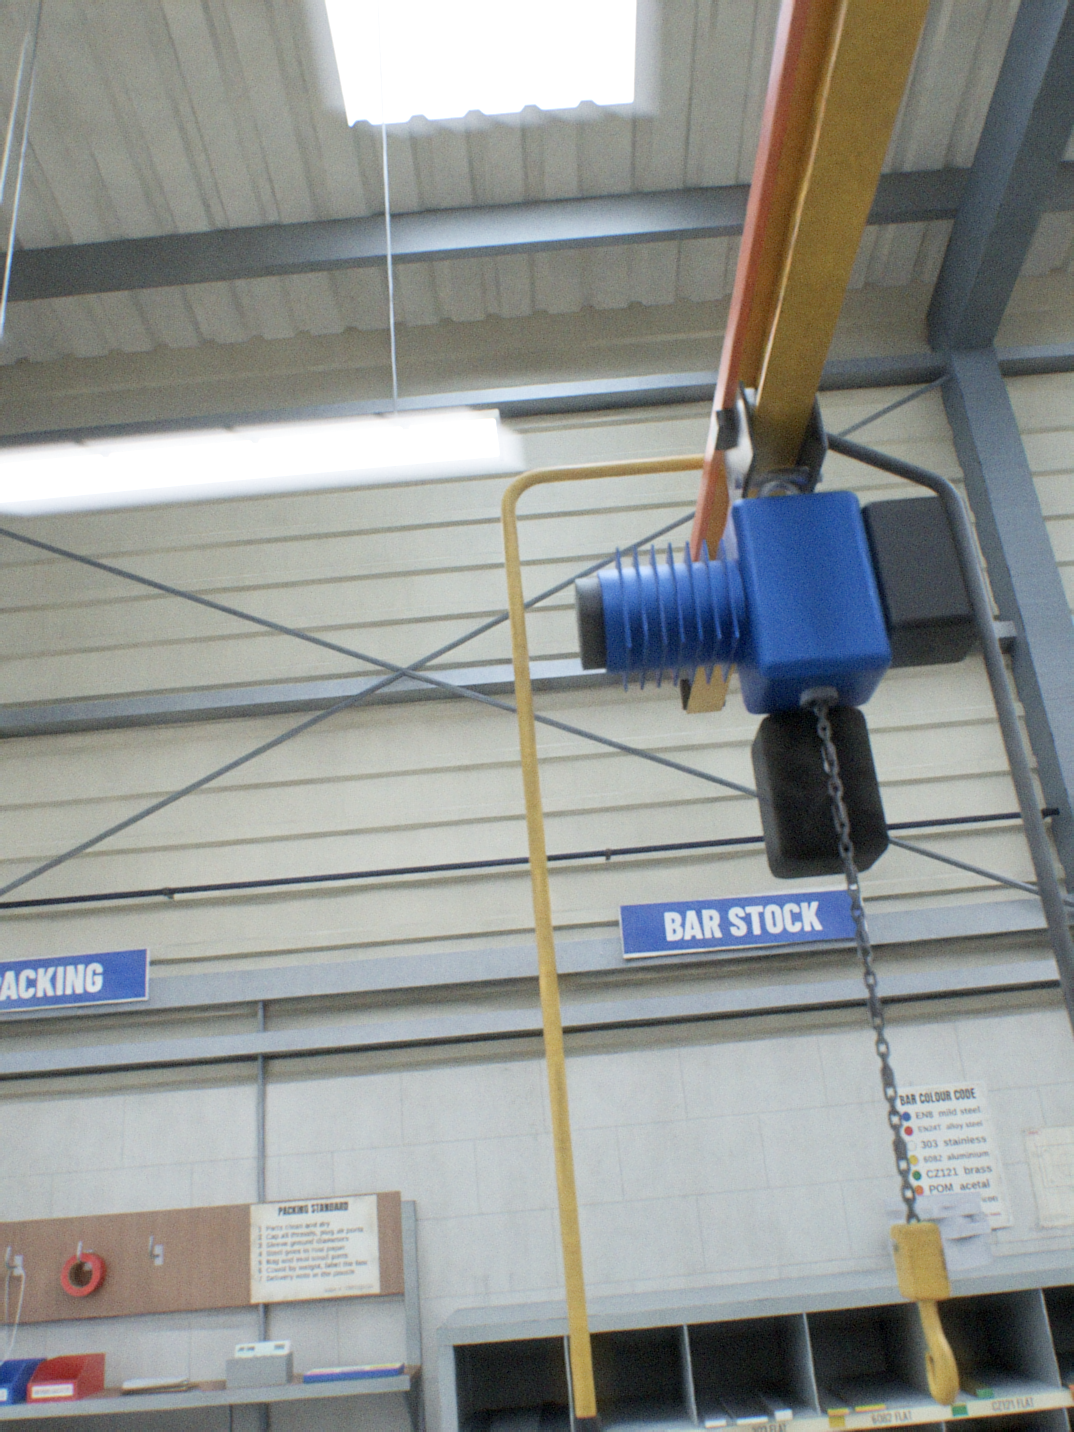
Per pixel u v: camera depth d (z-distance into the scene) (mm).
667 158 4375
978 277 4320
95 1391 3388
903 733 4241
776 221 1407
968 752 4207
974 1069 3780
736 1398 3218
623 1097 3782
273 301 4805
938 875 4043
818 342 1417
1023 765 1368
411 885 4087
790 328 1390
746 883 4056
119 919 4072
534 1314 3188
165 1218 3641
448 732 4293
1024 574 4252
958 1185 3647
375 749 4277
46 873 4140
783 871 1517
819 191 1196
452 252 4430
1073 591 4430
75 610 4523
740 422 1578
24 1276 3588
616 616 1474
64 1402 3219
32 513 4667
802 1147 3710
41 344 4892
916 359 4698
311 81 4003
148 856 4153
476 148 4311
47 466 2819
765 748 1519
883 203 4435
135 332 4882
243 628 4450
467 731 4292
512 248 4437
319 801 4210
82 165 4226
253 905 4077
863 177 1183
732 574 1489
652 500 4604
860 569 1474
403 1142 3751
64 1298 3563
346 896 4080
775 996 3797
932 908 3902
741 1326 3517
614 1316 3041
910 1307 3148
